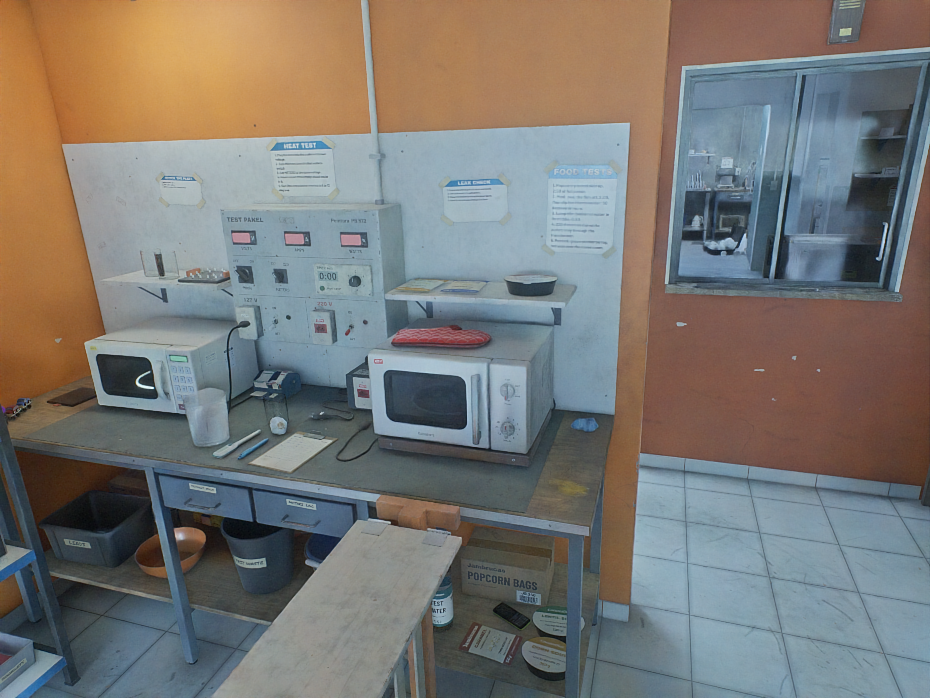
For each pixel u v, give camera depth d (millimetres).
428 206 2076
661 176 2987
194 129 2281
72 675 2163
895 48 2567
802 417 3135
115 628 2418
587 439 1938
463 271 2109
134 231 2495
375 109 2002
